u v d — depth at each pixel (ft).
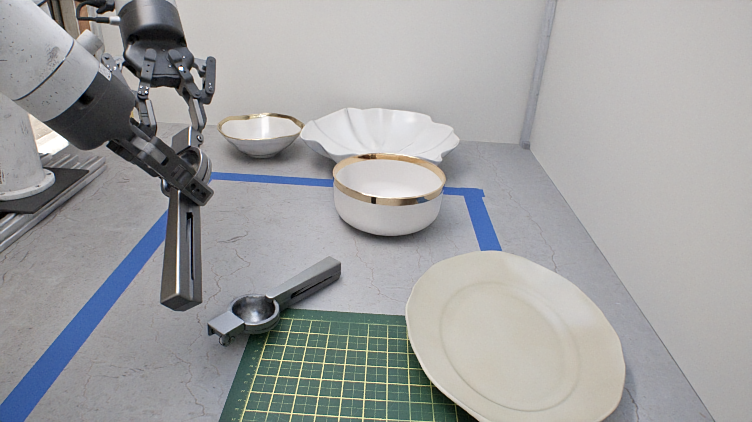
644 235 2.365
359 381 1.861
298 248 2.681
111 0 1.980
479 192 3.452
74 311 2.117
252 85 4.240
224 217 2.937
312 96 4.272
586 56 3.181
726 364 1.736
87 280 2.317
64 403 1.688
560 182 3.529
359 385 1.844
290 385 1.824
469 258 2.487
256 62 4.148
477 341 2.059
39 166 2.866
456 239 2.862
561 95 3.603
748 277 1.661
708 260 1.881
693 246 1.981
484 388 1.830
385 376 1.891
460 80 4.173
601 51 2.958
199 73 2.046
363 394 1.807
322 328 2.113
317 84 4.222
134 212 2.928
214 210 3.006
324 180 3.483
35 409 1.654
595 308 2.179
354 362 1.947
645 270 2.335
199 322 2.111
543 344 2.073
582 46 3.254
